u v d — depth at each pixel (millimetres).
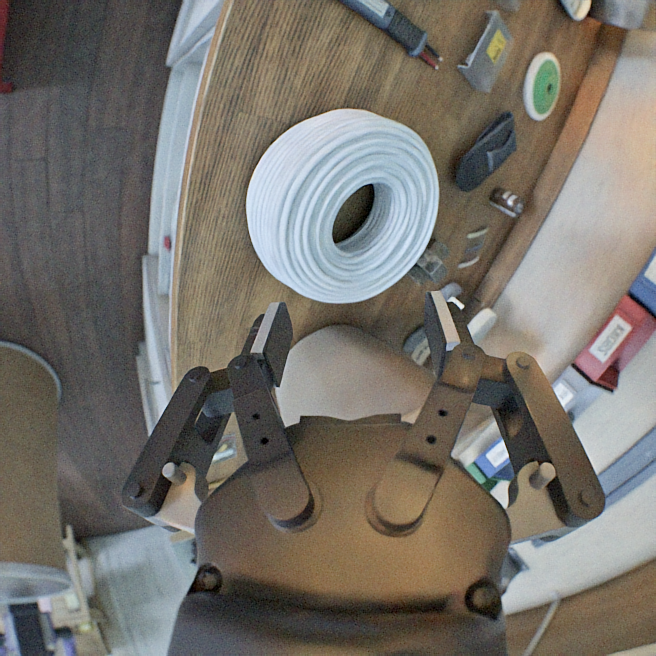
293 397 326
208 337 294
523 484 65
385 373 293
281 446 75
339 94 197
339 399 283
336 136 171
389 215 254
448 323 111
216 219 220
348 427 84
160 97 702
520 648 319
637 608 191
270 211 193
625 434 339
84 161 697
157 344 651
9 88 402
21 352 893
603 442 371
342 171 188
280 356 132
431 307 121
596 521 360
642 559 267
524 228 460
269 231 203
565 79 288
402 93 218
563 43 238
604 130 313
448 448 67
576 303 411
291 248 211
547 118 329
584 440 400
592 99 303
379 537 58
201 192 200
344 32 162
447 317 113
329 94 194
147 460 81
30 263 768
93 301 1003
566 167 376
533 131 334
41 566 480
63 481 1498
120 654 1425
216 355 315
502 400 94
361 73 191
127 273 1021
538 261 460
